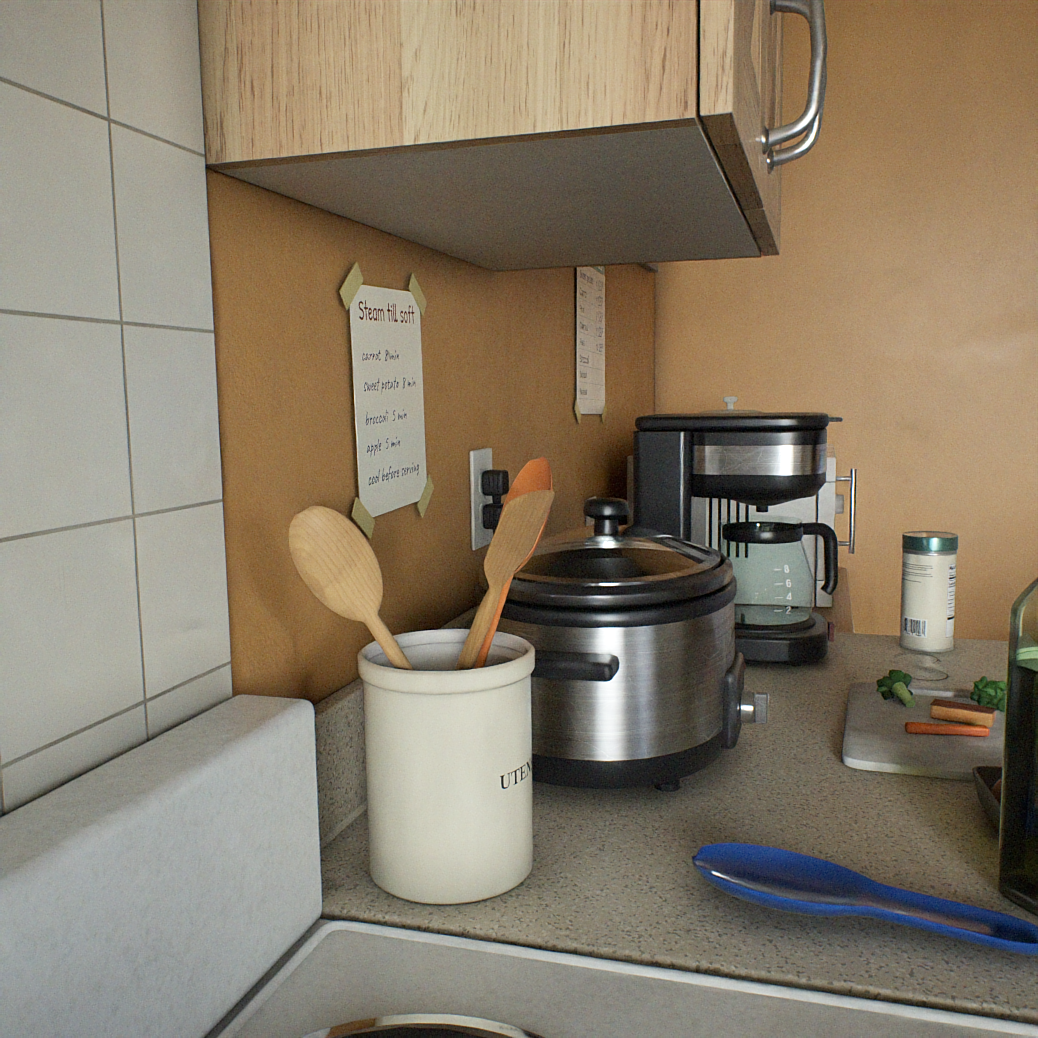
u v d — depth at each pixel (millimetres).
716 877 651
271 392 724
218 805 540
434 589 1037
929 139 2124
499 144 593
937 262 2148
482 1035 534
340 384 826
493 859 675
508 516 620
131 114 559
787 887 678
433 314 1019
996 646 1322
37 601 499
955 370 2163
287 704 630
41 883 418
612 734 819
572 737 825
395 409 922
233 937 557
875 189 2167
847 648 1324
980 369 2149
